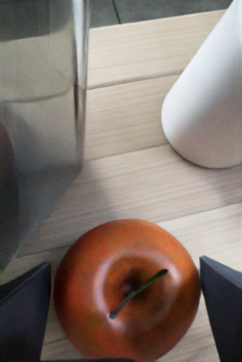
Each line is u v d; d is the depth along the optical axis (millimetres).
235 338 99
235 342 99
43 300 125
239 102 136
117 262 122
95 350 116
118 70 203
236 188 192
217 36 132
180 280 121
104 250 123
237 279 100
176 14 1341
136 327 115
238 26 120
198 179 191
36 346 115
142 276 124
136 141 193
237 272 108
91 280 118
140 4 1335
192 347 168
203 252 180
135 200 184
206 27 219
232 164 190
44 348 160
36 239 173
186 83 161
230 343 103
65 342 162
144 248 123
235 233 185
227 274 106
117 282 124
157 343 117
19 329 100
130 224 131
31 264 170
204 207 187
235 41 121
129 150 191
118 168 187
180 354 166
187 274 123
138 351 115
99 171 186
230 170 194
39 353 117
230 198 190
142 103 199
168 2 1352
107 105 197
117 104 198
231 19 122
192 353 167
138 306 122
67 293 120
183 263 124
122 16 1311
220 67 132
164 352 122
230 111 143
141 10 1328
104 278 119
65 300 120
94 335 114
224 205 189
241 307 93
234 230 185
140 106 199
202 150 176
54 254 172
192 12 1352
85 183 183
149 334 116
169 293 119
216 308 115
